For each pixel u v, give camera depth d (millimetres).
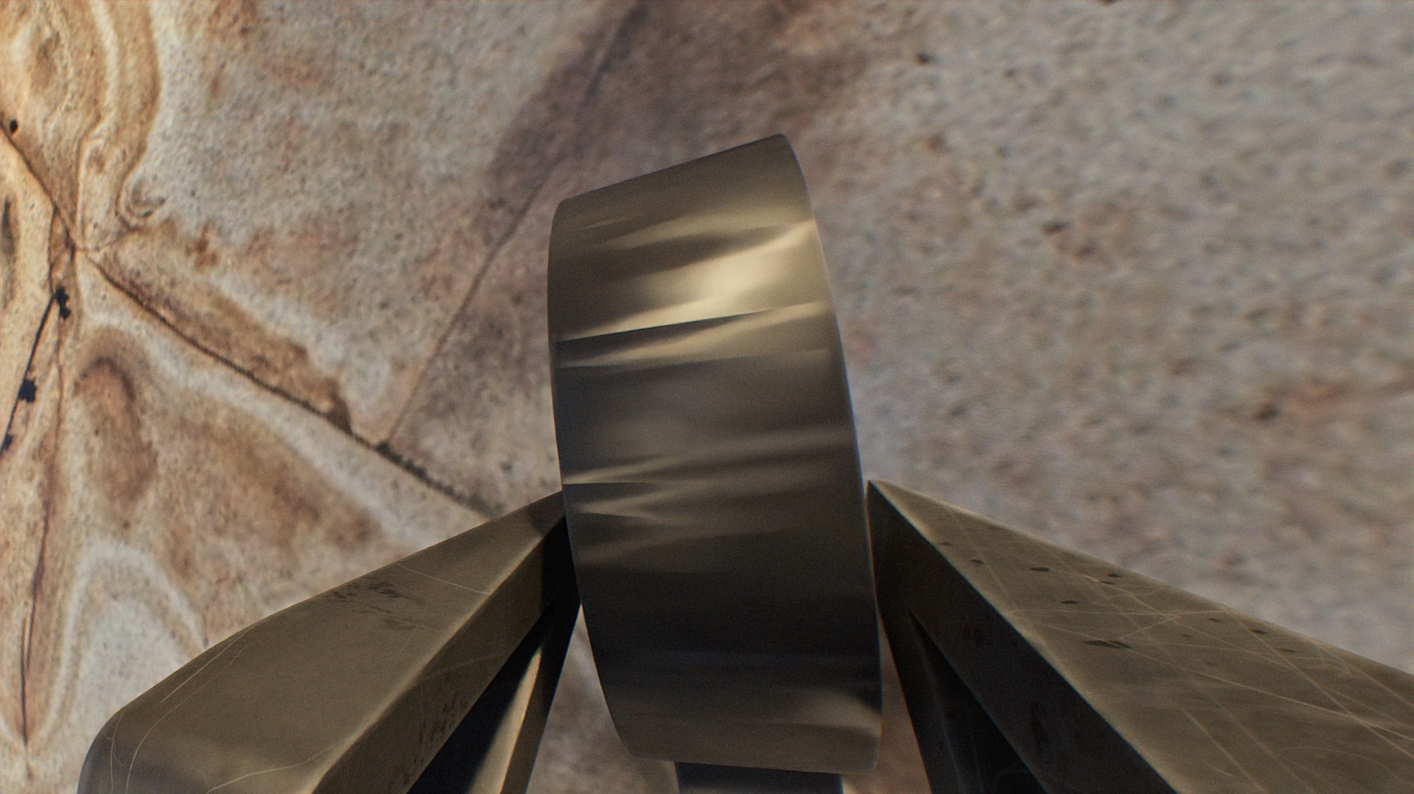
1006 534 68
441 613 70
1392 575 99
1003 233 124
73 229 252
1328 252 105
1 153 279
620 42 160
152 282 229
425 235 181
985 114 127
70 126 258
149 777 54
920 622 73
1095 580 58
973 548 66
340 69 199
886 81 134
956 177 128
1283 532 105
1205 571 108
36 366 256
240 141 216
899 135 133
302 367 196
